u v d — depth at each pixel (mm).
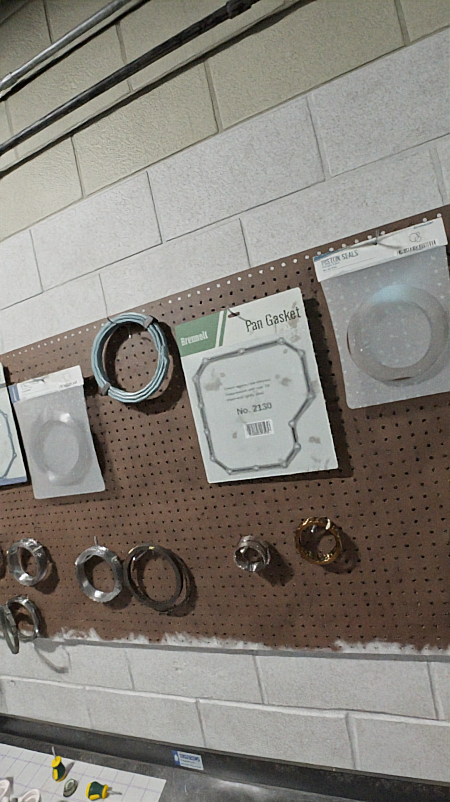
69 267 885
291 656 775
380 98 631
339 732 752
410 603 656
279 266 686
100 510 876
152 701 911
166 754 897
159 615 844
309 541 710
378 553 668
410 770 709
